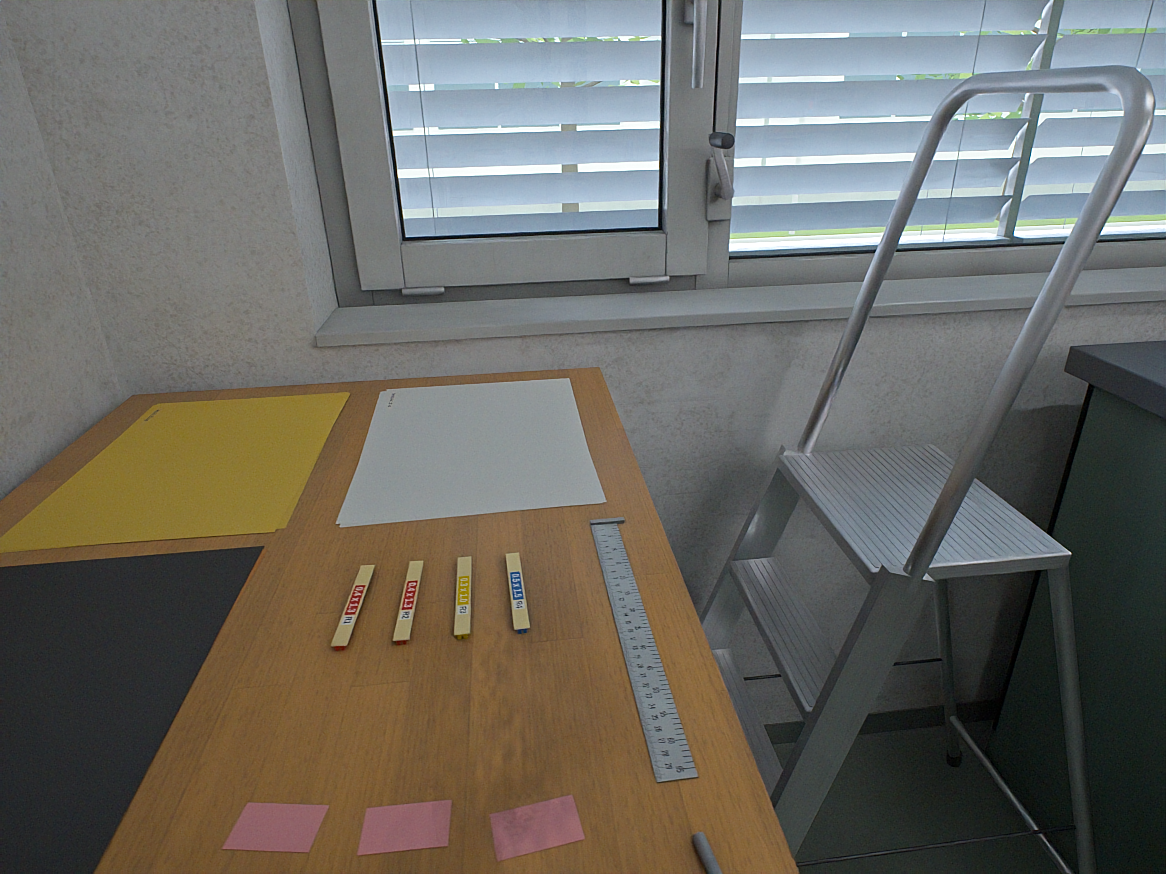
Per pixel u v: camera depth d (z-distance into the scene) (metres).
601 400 1.016
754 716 1.151
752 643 1.461
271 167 1.002
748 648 1.465
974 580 1.460
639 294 1.269
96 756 0.471
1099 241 1.401
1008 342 1.247
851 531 0.917
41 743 0.482
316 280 1.129
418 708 0.504
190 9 0.917
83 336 1.018
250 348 1.101
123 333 1.071
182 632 0.582
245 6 0.922
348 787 0.447
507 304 1.225
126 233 1.015
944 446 1.320
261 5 0.950
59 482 0.826
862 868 1.325
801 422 1.265
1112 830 1.208
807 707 0.910
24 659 0.557
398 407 1.006
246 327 1.088
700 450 1.264
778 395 1.238
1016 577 1.470
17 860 0.407
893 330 1.213
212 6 0.918
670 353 1.184
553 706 0.503
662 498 1.296
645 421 1.229
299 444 0.902
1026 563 0.861
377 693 0.518
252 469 0.842
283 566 0.664
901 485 1.021
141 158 0.979
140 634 0.581
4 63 0.892
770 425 1.260
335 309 1.220
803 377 1.229
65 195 0.987
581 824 0.421
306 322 1.095
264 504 0.767
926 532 0.810
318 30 1.087
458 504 0.758
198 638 0.575
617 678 0.526
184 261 1.039
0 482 0.836
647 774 0.451
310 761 0.465
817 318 1.172
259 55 0.946
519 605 0.596
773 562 1.195
